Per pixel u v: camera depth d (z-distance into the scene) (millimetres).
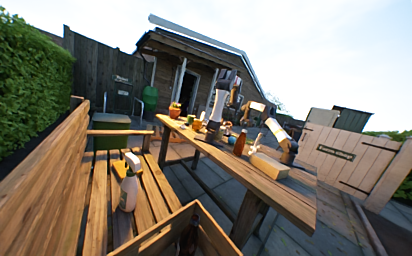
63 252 325
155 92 3465
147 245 310
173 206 540
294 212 310
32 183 160
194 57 3482
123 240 380
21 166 162
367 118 2663
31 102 1319
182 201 1059
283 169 460
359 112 2751
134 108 3648
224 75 648
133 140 2005
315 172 650
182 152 2014
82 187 523
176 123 999
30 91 1254
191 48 3062
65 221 392
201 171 1595
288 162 650
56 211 276
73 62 2553
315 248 934
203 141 691
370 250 1038
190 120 1053
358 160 1819
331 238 1061
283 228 1039
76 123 392
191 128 952
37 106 1401
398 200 2222
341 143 1952
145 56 4515
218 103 654
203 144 652
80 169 617
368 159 1753
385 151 1652
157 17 3124
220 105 652
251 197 419
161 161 1177
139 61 3340
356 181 1825
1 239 114
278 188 404
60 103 2179
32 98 1284
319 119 3233
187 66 4394
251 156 556
